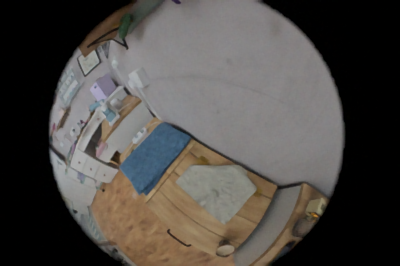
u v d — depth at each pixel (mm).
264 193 251
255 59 77
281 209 149
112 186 799
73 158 258
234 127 226
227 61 107
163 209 288
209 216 253
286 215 102
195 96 228
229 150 344
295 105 77
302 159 110
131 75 269
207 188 317
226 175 326
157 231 485
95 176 562
